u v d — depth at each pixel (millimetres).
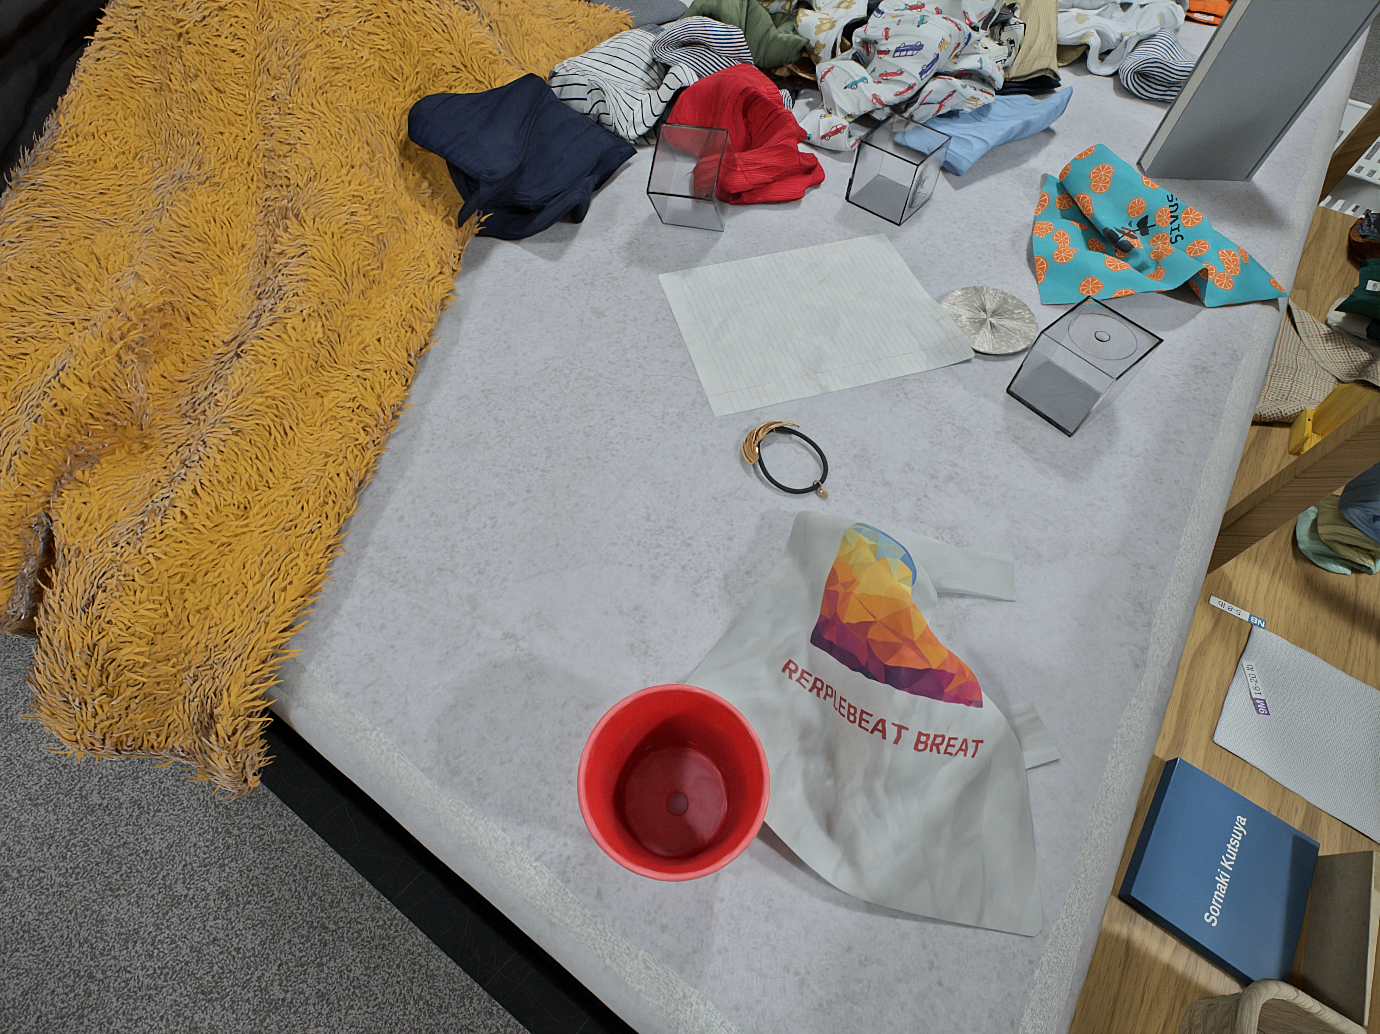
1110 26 970
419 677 501
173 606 478
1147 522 579
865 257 764
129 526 498
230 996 868
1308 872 720
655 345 688
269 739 691
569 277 741
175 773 1012
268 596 498
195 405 586
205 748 498
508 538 565
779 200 803
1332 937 681
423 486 593
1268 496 807
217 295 661
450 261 699
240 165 704
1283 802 780
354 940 902
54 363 546
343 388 602
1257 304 730
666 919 421
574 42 956
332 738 490
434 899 617
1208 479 608
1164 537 572
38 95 820
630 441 622
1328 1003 651
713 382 661
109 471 537
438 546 561
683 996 403
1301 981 689
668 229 789
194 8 708
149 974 880
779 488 589
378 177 704
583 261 756
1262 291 731
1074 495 594
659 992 405
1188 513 587
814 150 879
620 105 844
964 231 792
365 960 890
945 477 603
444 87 755
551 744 477
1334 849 754
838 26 903
